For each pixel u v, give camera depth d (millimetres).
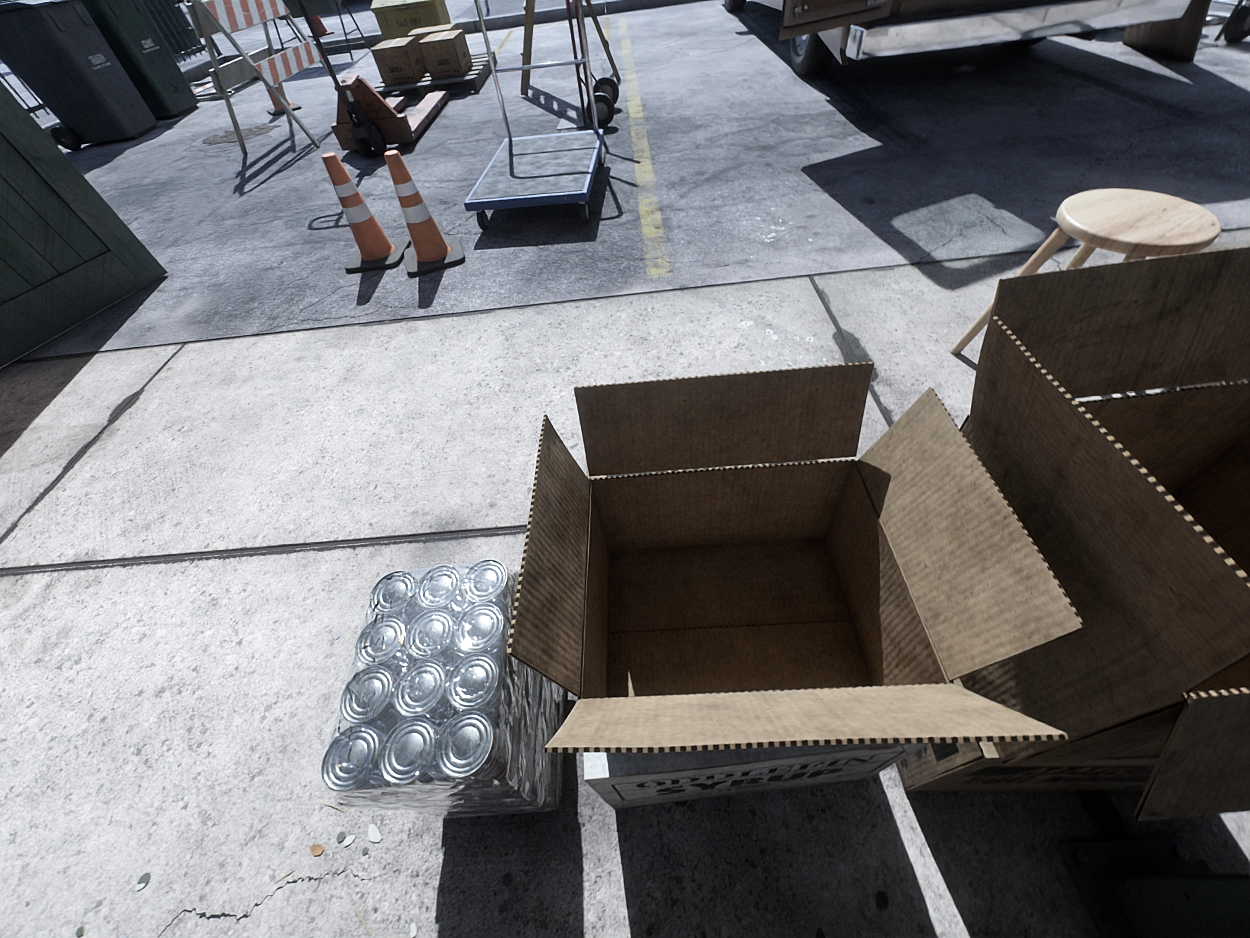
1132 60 3203
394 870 828
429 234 2204
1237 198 1959
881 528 578
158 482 1511
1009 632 418
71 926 823
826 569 752
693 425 620
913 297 1744
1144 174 2168
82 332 2201
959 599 468
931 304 1706
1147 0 2603
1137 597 383
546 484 528
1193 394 571
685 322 1784
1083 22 2647
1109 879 723
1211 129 2400
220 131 4481
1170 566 339
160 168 3863
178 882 848
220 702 1045
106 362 2010
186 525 1384
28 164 2013
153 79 4825
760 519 747
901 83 3377
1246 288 516
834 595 724
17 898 856
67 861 884
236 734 999
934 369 1492
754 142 2916
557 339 1795
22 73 4139
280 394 1745
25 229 2039
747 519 746
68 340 2165
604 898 778
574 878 798
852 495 658
